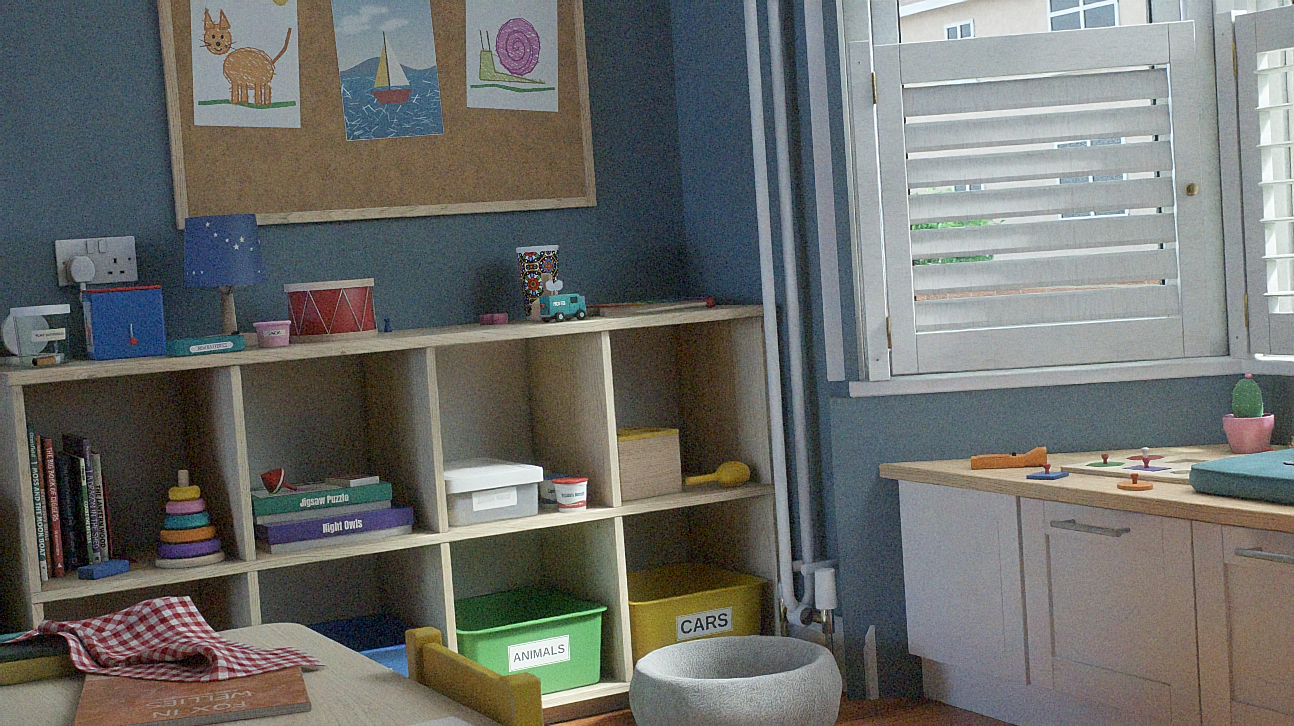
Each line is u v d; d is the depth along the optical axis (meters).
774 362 3.480
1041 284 3.332
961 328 3.456
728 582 3.749
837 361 3.450
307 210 3.514
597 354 3.444
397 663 3.248
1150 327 3.314
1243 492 2.690
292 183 3.498
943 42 3.311
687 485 3.693
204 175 3.415
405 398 3.363
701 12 3.797
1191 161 3.286
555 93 3.764
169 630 1.964
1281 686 2.620
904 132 3.343
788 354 3.620
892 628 3.437
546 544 3.734
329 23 3.526
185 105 3.394
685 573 3.881
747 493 3.586
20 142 3.265
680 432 3.916
